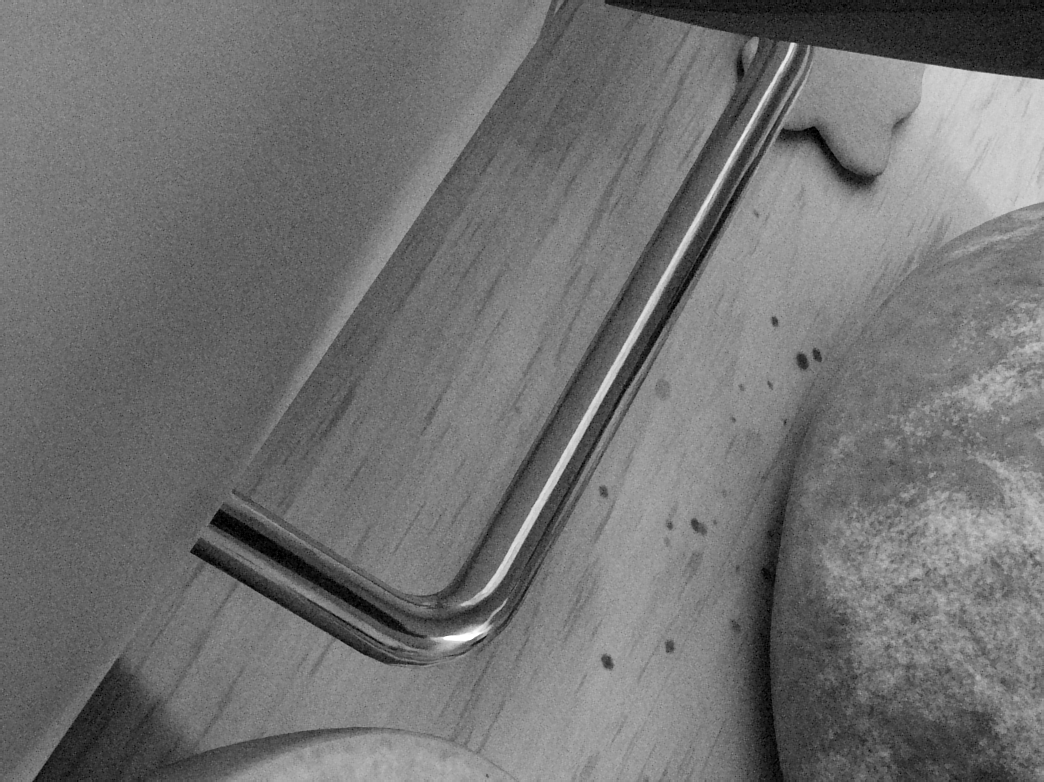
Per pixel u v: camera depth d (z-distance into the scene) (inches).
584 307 10.99
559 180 10.95
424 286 10.10
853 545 10.63
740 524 11.82
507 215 10.61
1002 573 10.16
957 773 10.31
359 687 9.50
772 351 12.24
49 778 8.23
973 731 10.21
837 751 10.69
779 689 11.02
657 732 11.06
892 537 10.51
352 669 9.48
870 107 12.94
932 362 10.99
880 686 10.44
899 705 10.39
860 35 4.09
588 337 10.99
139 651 8.61
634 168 11.44
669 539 11.32
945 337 11.09
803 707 10.81
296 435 9.38
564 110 11.04
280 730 9.13
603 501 10.94
